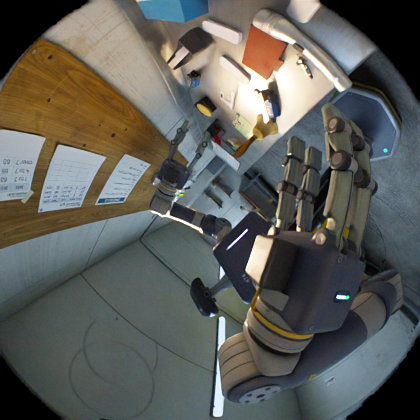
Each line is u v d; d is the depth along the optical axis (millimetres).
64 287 661
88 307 712
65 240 505
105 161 436
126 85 268
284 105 228
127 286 1142
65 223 436
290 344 62
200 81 350
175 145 332
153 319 1054
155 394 470
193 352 995
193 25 125
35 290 393
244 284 438
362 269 52
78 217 497
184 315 1345
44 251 389
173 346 938
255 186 3581
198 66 277
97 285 909
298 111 212
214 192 3750
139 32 127
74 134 251
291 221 123
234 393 59
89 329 594
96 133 314
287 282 78
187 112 588
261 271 82
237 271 474
